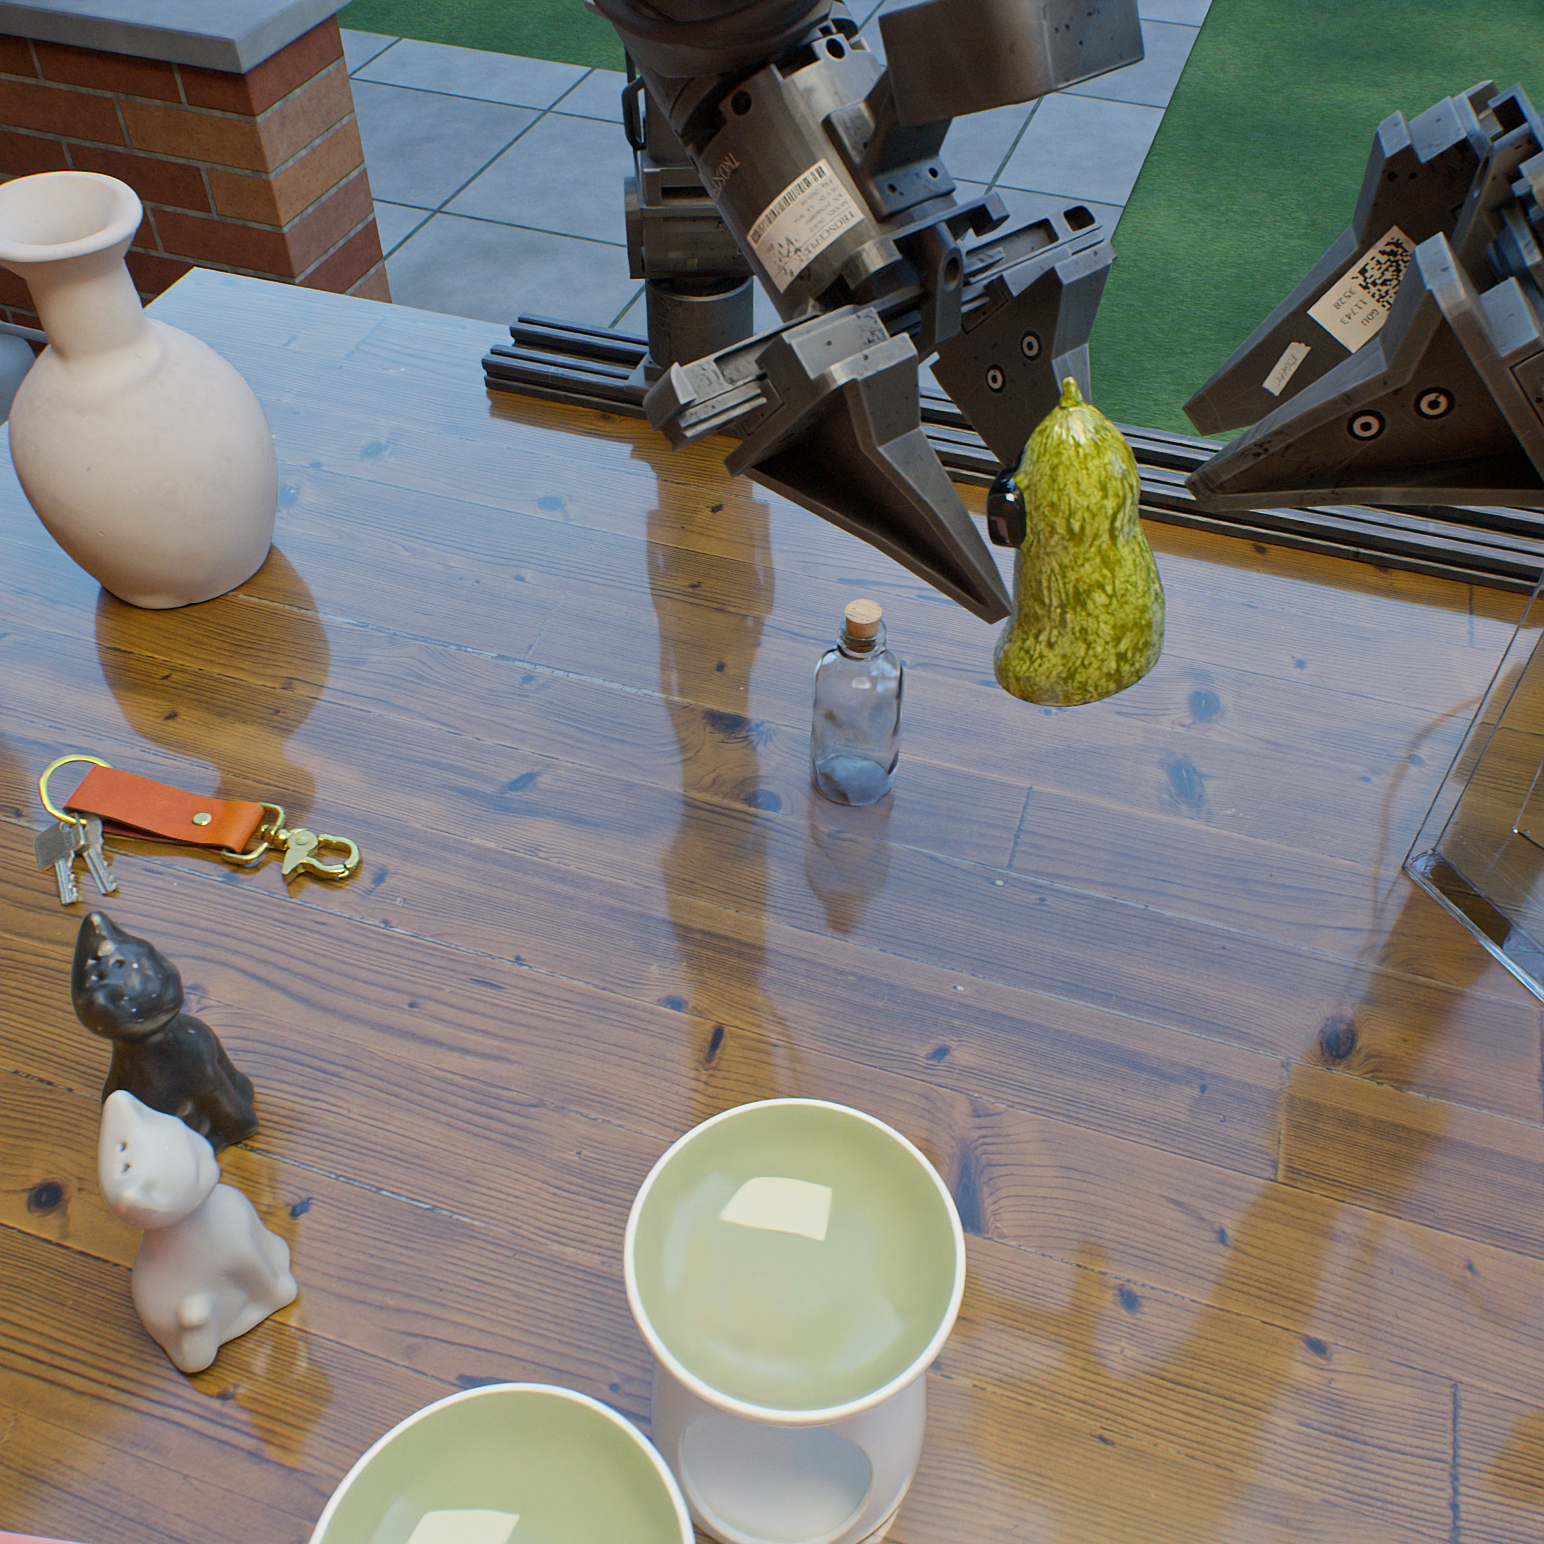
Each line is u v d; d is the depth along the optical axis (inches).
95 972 18.95
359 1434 19.13
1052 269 16.10
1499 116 13.37
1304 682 28.95
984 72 13.05
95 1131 22.06
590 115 118.81
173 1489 18.65
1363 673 29.14
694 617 30.11
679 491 33.01
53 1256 20.73
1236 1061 23.06
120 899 25.05
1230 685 28.87
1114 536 15.43
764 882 25.41
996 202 15.88
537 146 114.90
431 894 25.17
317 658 29.18
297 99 79.11
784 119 15.27
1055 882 25.47
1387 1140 22.14
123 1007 18.80
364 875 25.45
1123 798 26.81
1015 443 17.42
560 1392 14.84
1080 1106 22.49
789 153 15.32
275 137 78.19
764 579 30.95
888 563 31.34
